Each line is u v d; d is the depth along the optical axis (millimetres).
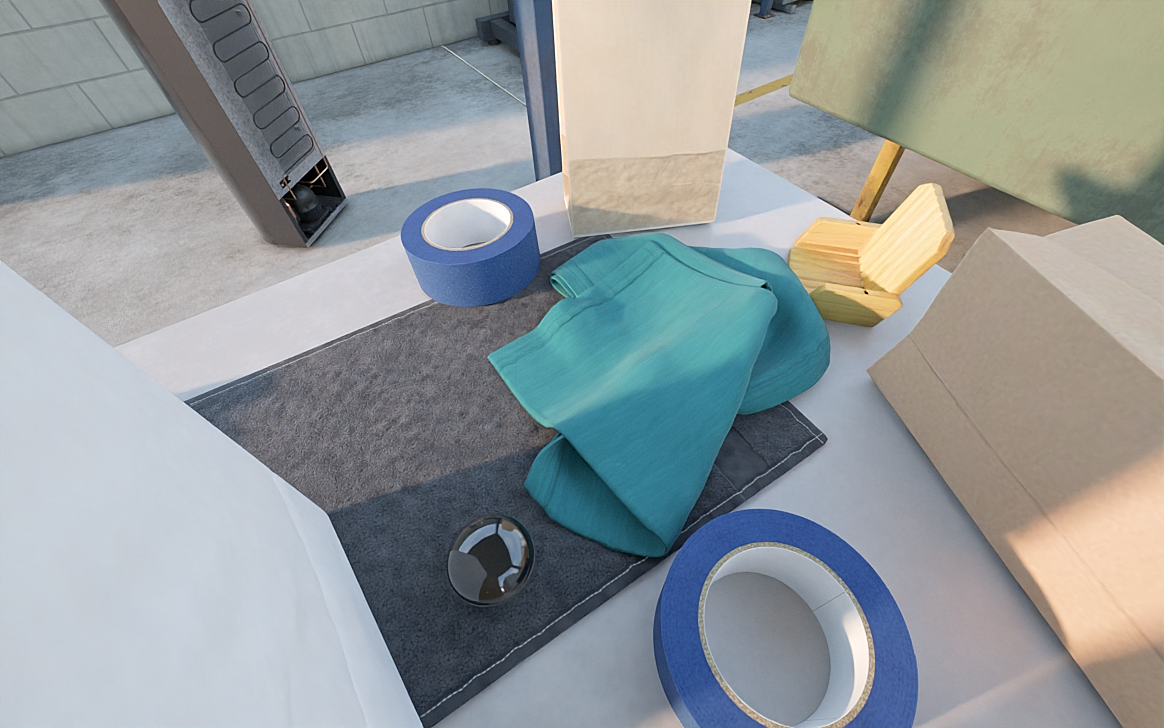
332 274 467
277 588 180
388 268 471
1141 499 218
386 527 309
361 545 302
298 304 442
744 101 2345
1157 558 215
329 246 1698
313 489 326
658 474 304
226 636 139
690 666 222
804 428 349
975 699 252
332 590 231
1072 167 1022
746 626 274
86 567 105
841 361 391
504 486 325
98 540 111
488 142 2137
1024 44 994
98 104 2189
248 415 364
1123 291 247
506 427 354
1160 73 867
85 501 115
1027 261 259
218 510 173
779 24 2994
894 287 387
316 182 1797
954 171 1934
